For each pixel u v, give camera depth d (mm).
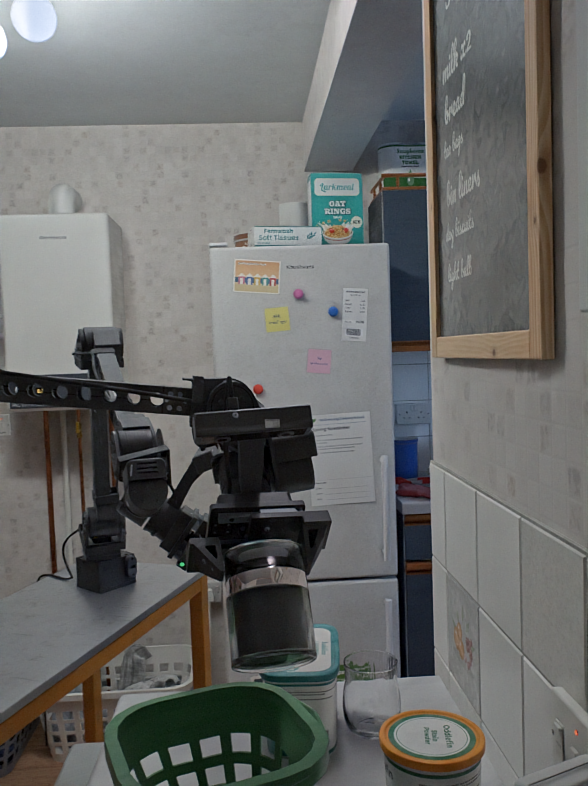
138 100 2661
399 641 2429
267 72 2439
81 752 1091
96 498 1542
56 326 2674
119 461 1086
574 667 677
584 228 584
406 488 2635
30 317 2667
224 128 2962
